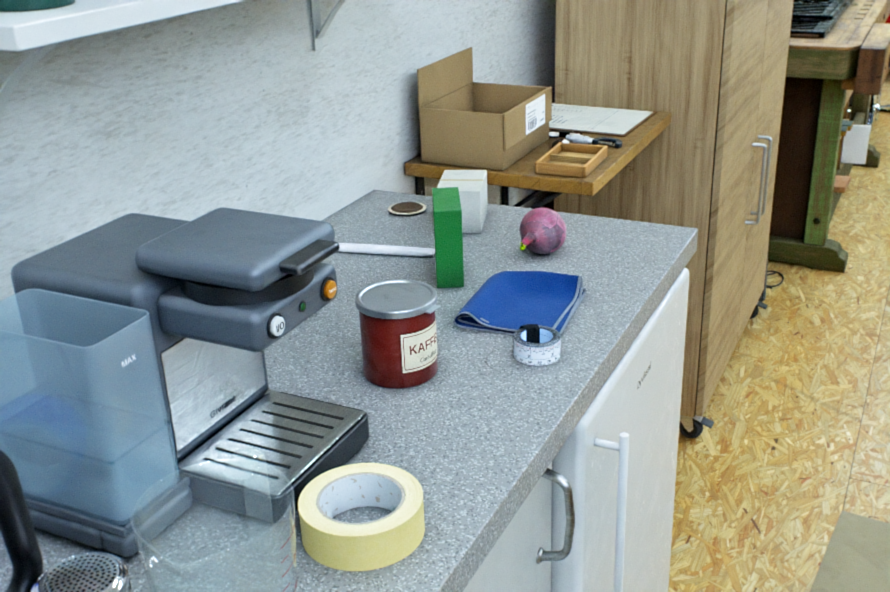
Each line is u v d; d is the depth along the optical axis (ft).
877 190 15.084
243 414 3.556
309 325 4.504
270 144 5.257
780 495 8.164
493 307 4.520
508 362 4.115
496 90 7.046
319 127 5.651
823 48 10.789
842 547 7.532
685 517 7.938
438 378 4.010
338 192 5.937
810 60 10.891
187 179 4.708
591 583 4.509
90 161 4.149
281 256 2.970
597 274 4.929
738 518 7.905
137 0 3.289
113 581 2.469
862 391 9.648
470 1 7.170
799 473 8.438
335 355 4.225
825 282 12.037
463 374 4.033
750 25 8.005
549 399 3.827
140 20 3.286
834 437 8.926
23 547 2.529
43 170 3.937
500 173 6.316
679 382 5.674
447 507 3.219
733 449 8.801
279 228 3.151
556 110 7.708
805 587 7.156
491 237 5.451
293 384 4.005
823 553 7.488
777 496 8.153
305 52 5.420
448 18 6.897
